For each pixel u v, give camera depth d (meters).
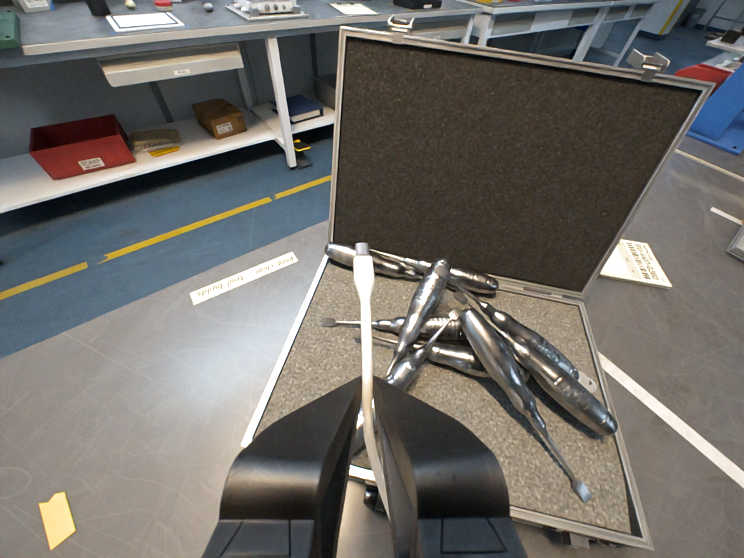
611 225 0.338
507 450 0.272
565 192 0.329
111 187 1.851
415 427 0.079
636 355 0.406
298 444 0.069
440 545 0.053
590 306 0.455
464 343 0.339
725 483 0.313
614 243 0.347
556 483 0.258
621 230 0.337
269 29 1.450
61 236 1.564
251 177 2.019
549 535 0.276
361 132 0.335
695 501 0.301
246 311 0.407
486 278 0.368
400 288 0.383
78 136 1.707
